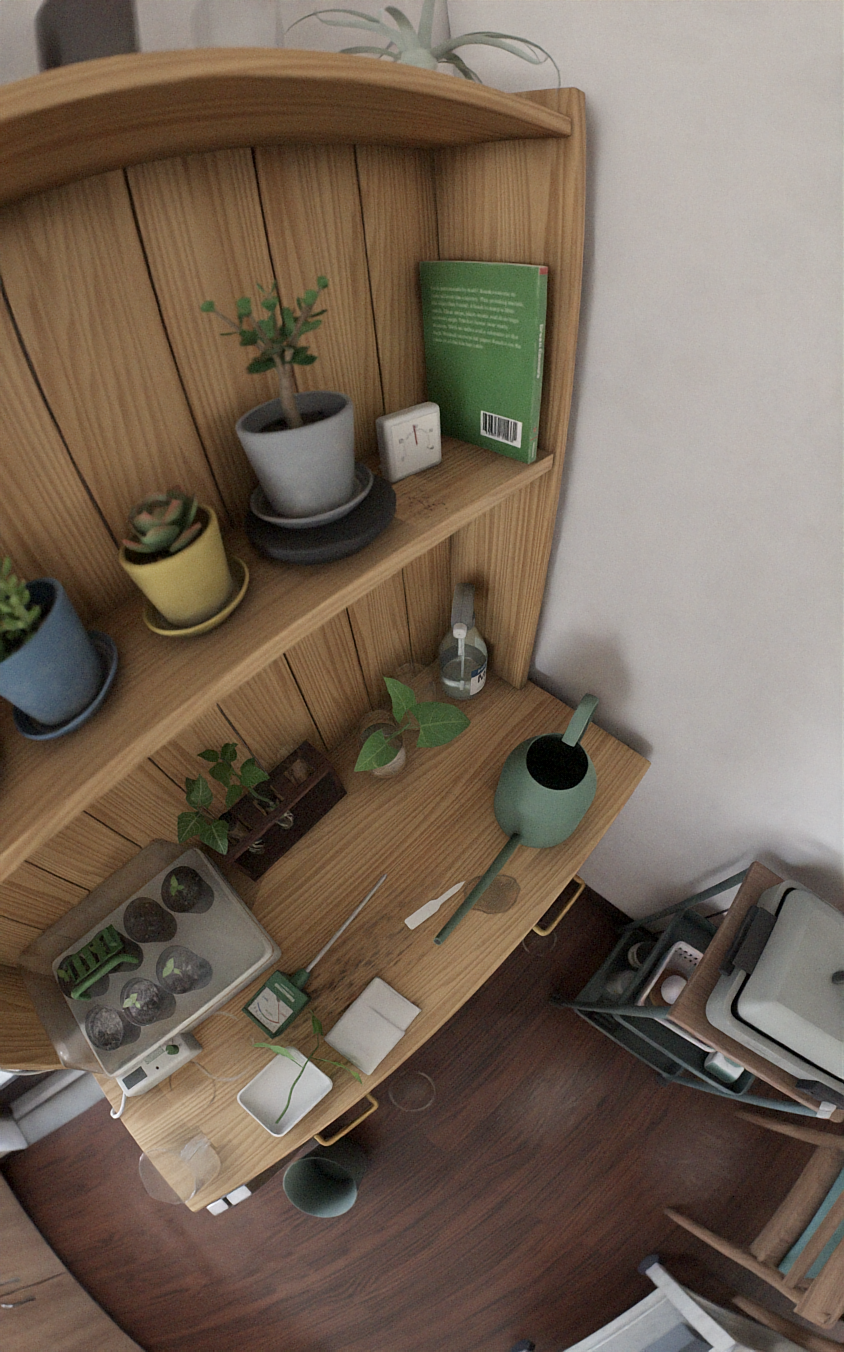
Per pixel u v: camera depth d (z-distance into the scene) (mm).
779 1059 328
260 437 269
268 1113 367
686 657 525
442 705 567
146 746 253
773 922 437
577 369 405
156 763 447
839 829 443
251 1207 633
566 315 321
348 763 682
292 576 329
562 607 644
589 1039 937
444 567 663
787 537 344
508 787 526
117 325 218
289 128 164
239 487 363
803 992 343
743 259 222
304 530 327
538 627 710
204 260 229
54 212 140
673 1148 668
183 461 313
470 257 337
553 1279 438
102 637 287
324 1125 361
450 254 347
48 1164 588
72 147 90
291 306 297
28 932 389
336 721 667
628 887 1003
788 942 393
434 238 337
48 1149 629
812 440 275
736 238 213
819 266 180
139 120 93
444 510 369
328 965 496
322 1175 709
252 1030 439
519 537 540
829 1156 325
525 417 383
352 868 578
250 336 226
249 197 216
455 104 147
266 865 575
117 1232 476
